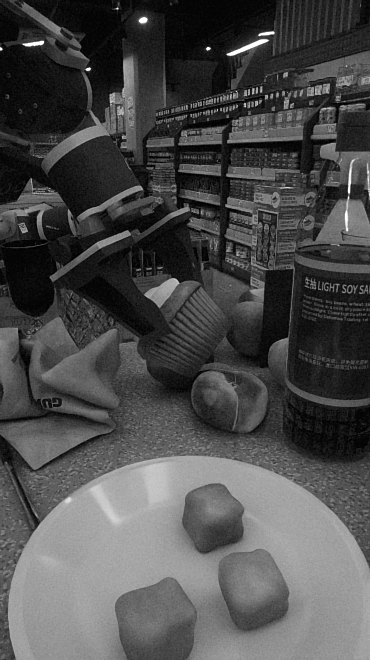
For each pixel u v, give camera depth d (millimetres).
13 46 321
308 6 3879
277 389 518
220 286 4266
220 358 597
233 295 3993
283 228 3132
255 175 3987
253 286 3541
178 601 231
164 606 229
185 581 276
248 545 302
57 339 498
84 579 278
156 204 5709
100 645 240
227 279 4503
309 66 3923
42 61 318
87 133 330
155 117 6724
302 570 283
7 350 424
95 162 330
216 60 11624
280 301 545
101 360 450
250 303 588
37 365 418
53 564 277
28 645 224
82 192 333
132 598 232
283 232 3143
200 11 6603
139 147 6794
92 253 287
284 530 310
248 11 5662
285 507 321
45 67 319
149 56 6435
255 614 237
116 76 10928
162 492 342
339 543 285
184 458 361
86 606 261
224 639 243
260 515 324
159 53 6468
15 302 522
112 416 466
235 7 5926
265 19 5650
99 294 318
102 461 398
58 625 244
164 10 6197
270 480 338
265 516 322
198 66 11516
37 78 320
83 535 303
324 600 259
